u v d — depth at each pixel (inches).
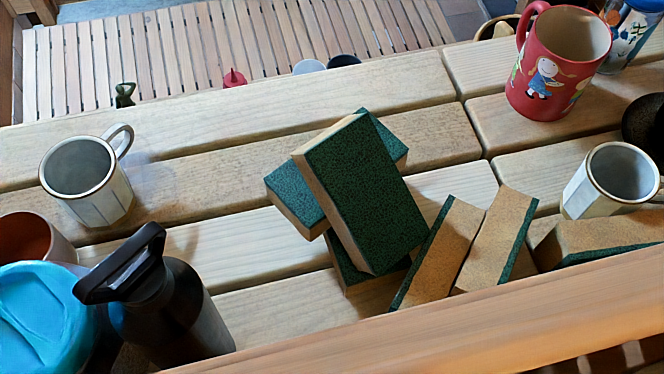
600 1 77.48
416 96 30.92
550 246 25.09
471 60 32.26
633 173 25.95
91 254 26.06
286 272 26.23
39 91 76.27
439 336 5.20
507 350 4.88
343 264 24.19
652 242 23.62
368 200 22.07
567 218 27.29
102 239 26.96
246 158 28.75
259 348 6.95
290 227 26.96
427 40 82.44
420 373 4.77
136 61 79.73
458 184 28.33
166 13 83.70
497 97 31.03
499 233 23.45
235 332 24.50
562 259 24.01
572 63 26.11
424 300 22.22
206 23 82.95
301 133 29.61
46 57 79.11
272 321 24.78
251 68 79.09
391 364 4.79
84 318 18.17
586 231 23.79
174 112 30.01
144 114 29.89
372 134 22.03
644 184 25.32
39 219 24.11
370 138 21.99
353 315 24.99
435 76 31.63
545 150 29.44
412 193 28.02
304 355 5.67
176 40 81.23
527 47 27.74
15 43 77.80
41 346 17.65
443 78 31.58
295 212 23.35
